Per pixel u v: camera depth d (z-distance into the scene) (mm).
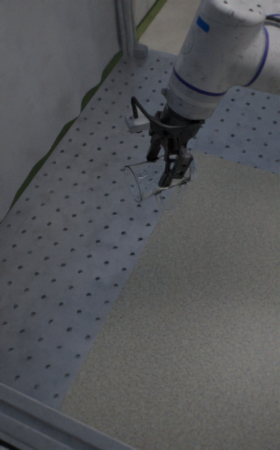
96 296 1218
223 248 1270
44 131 1442
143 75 1669
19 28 1206
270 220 1309
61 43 1356
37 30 1265
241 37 720
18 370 1126
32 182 1436
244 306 1177
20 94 1270
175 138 881
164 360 1116
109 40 1667
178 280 1227
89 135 1528
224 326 1152
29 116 1343
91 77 1614
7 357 1145
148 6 3042
